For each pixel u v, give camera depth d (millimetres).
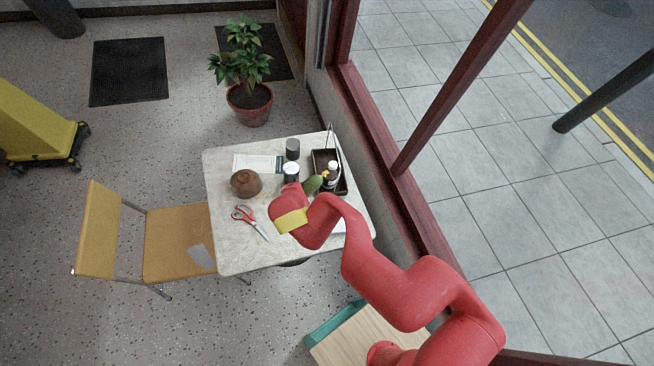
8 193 1804
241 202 1168
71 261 1653
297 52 2574
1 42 2415
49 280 1594
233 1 2896
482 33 763
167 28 2733
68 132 1895
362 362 919
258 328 1592
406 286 455
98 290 1596
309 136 1371
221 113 2303
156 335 1523
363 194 1752
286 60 2690
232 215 1125
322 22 1656
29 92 2197
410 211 1379
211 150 1273
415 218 1364
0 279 1570
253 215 1146
